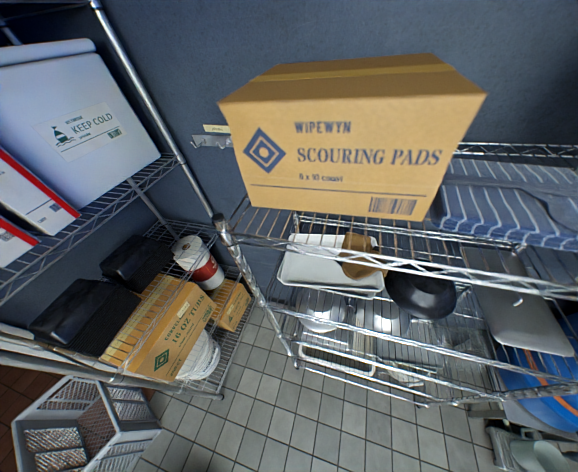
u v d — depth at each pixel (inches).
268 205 16.62
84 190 24.21
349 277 25.95
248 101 11.08
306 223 39.19
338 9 17.73
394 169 11.91
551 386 21.71
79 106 22.61
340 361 55.75
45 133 20.58
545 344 20.10
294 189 14.71
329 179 13.39
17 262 29.99
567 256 29.42
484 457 46.07
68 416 55.21
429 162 11.24
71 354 35.73
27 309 31.57
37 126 20.01
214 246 56.23
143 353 34.58
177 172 38.35
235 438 51.80
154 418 55.77
